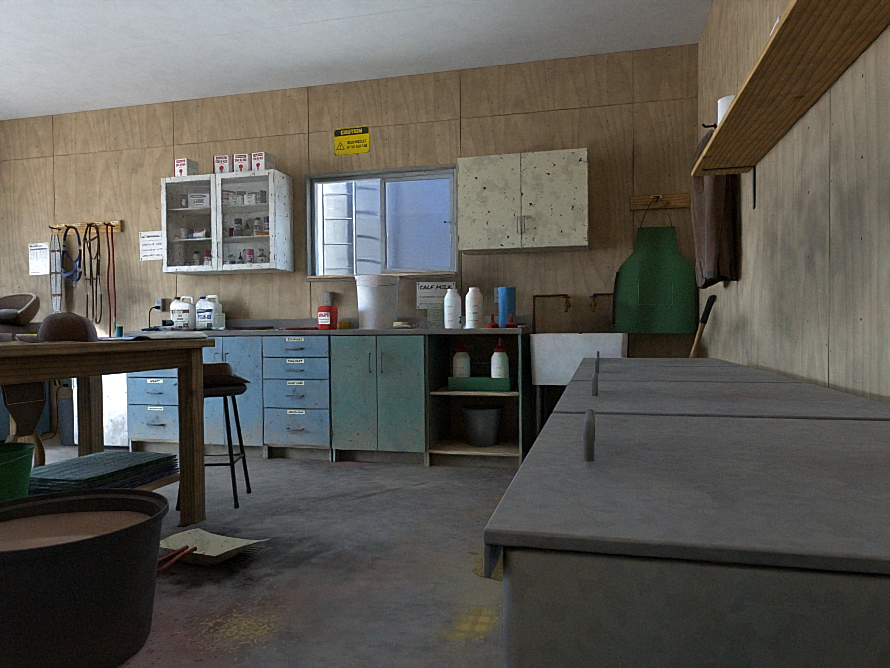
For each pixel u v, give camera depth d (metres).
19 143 5.410
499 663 1.631
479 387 3.984
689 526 0.439
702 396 1.257
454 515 2.929
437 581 2.165
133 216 5.151
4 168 5.455
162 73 4.486
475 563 2.322
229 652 1.699
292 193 4.792
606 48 4.147
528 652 0.434
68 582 1.501
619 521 0.452
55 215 5.338
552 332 4.355
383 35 3.936
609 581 0.420
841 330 1.662
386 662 1.641
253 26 3.805
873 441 0.754
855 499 0.504
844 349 1.642
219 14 3.657
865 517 0.456
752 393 1.305
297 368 4.150
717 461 0.650
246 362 4.240
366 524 2.805
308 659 1.659
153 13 3.639
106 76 4.530
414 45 4.078
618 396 1.270
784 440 0.766
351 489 3.422
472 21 3.766
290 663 1.640
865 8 1.306
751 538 0.413
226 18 3.704
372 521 2.848
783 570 0.396
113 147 5.181
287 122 4.798
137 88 4.759
